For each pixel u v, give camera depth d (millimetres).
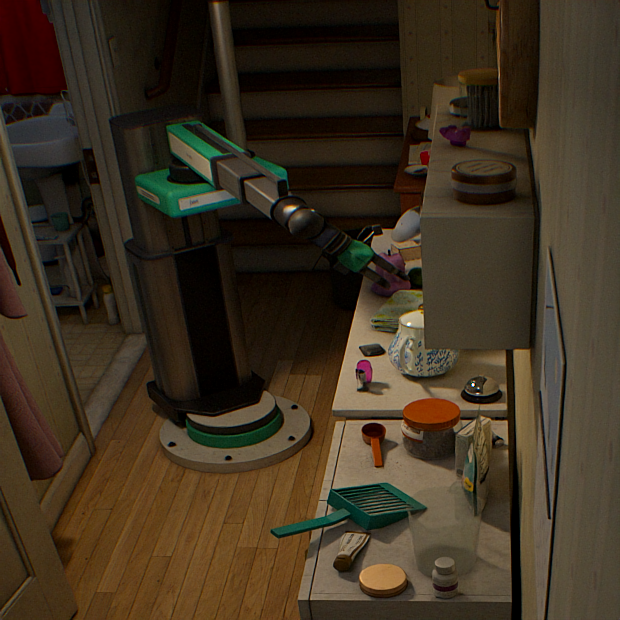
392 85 4669
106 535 3208
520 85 1319
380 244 2994
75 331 4309
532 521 1482
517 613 2024
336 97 4750
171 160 2845
